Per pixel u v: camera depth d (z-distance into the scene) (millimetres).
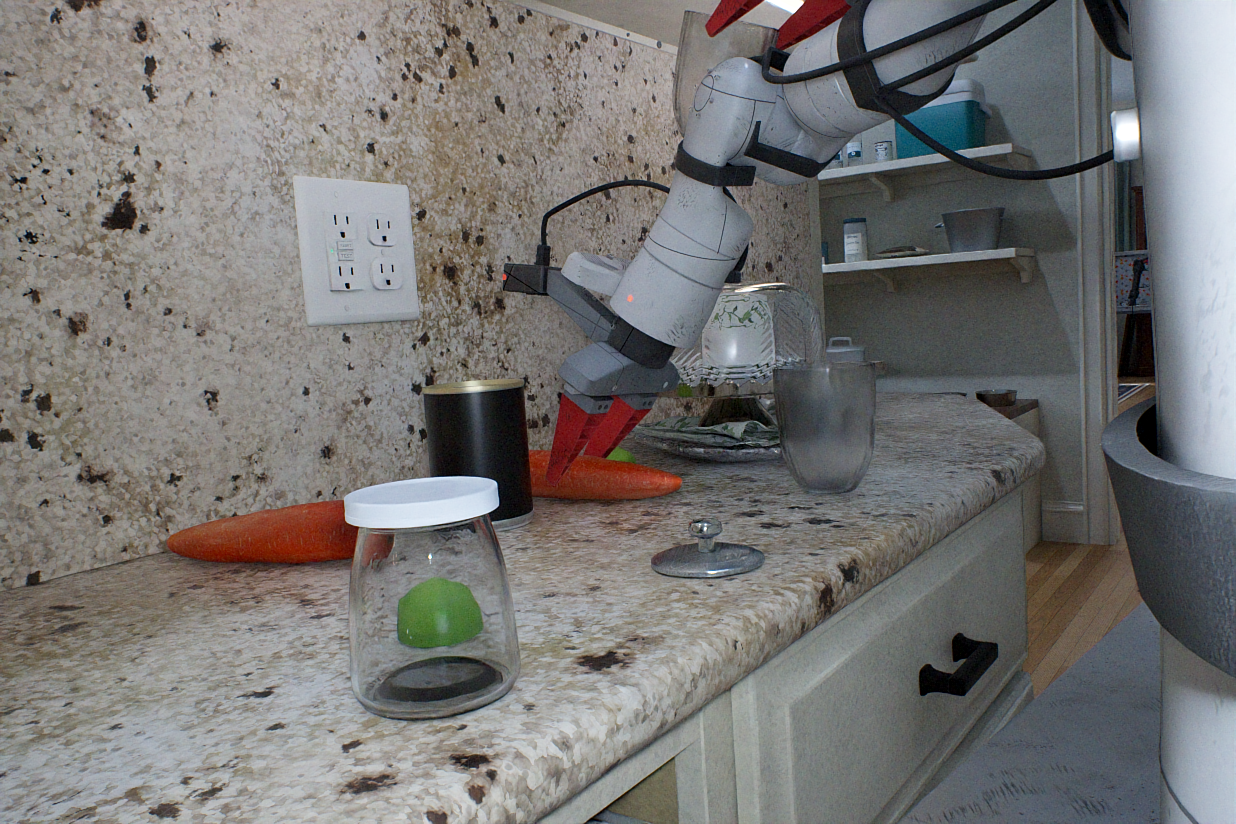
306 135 830
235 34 777
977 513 789
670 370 816
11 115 646
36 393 659
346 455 865
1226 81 84
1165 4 95
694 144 709
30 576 656
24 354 653
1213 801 101
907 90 583
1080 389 4027
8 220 644
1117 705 562
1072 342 4045
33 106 657
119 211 703
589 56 1144
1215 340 91
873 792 646
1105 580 3571
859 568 591
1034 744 521
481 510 392
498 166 1021
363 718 392
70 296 676
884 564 623
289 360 818
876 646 650
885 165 4100
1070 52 3924
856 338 4580
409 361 923
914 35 485
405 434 920
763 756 533
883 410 1323
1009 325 4180
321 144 843
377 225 884
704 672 446
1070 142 3962
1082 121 3916
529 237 1060
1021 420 3925
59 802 337
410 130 924
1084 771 489
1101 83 3874
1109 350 3969
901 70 570
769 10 1157
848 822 613
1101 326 3965
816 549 610
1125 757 500
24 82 652
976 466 859
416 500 386
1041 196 4048
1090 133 3904
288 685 435
